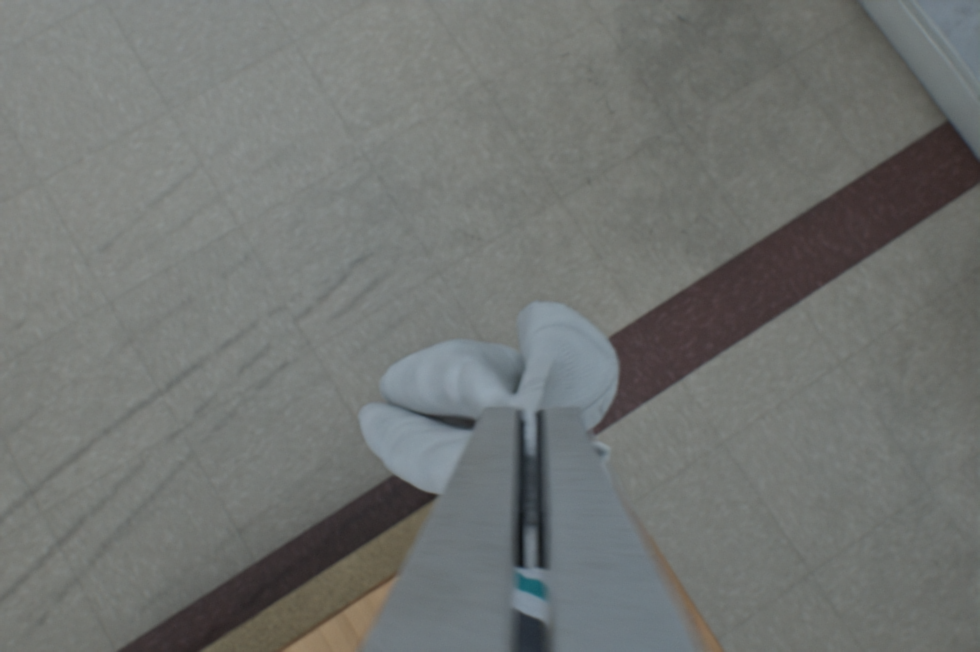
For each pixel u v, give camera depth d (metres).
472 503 0.100
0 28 1.319
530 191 1.299
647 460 1.228
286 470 1.208
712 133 1.327
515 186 1.300
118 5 1.333
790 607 1.196
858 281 1.290
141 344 1.234
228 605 1.170
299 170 1.293
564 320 0.291
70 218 1.266
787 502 1.224
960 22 1.228
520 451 0.115
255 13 1.339
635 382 1.249
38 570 1.170
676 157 1.318
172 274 1.255
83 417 1.212
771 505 1.222
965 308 1.288
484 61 1.337
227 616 1.168
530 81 1.333
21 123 1.291
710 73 1.347
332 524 1.196
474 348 0.301
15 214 1.264
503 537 0.093
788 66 1.354
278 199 1.283
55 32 1.321
